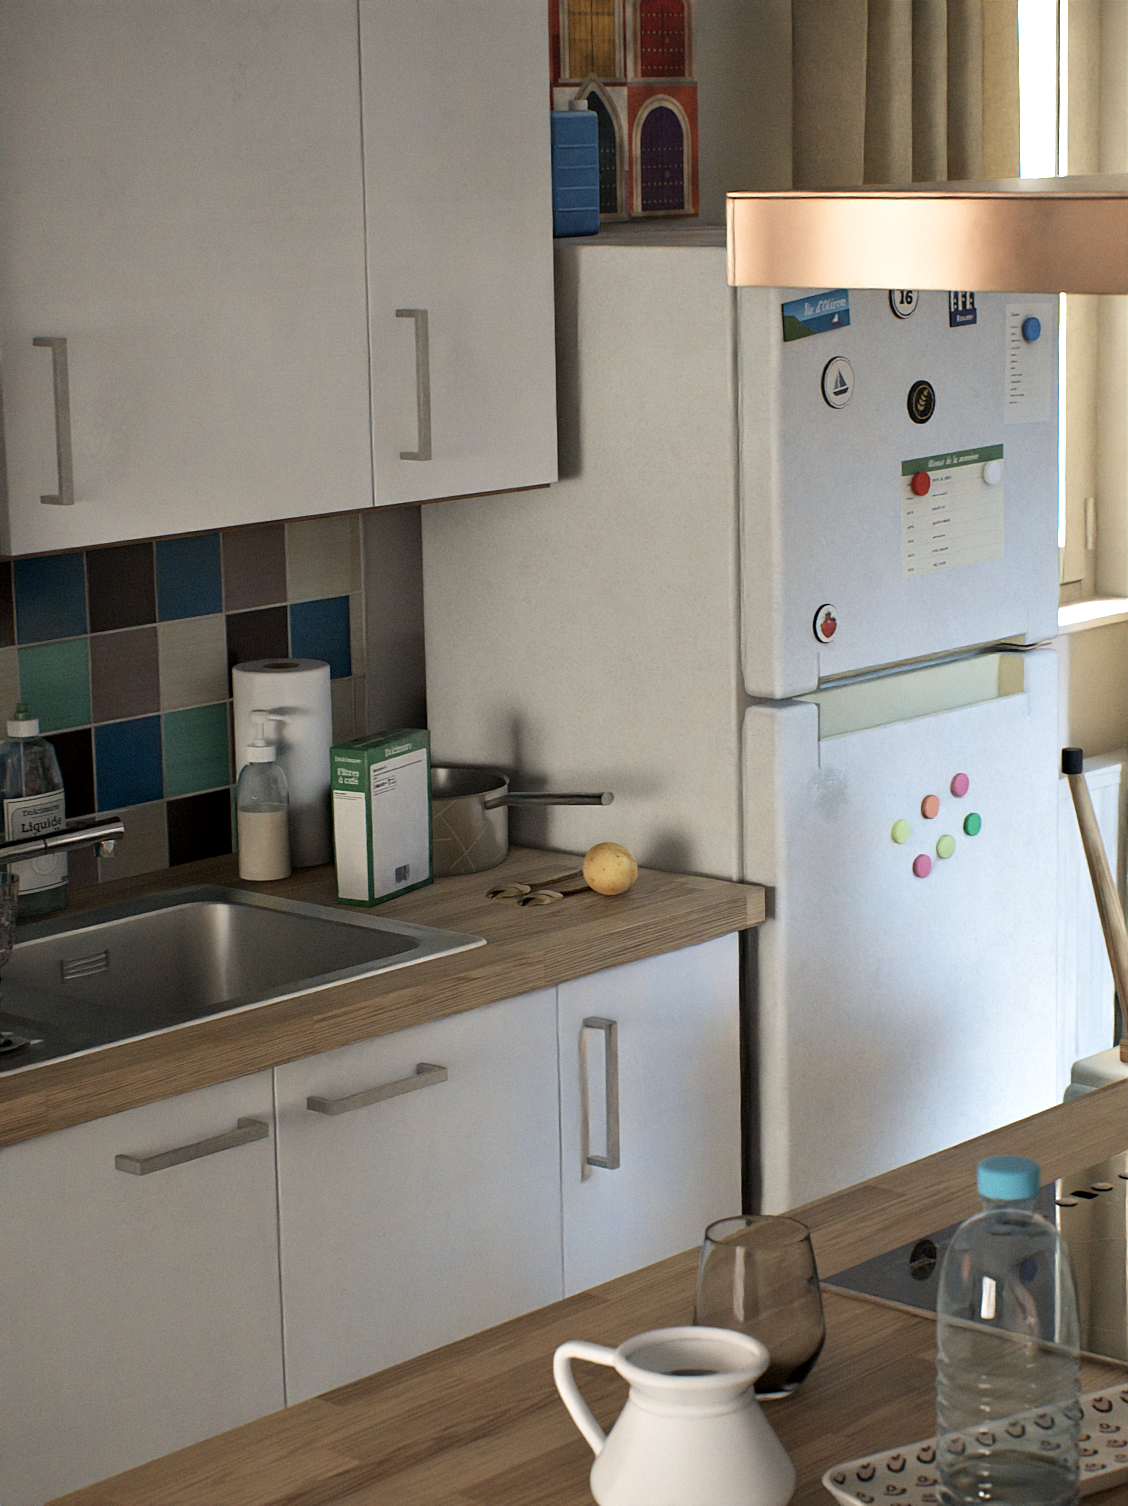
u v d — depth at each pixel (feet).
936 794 13.253
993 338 13.214
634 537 12.822
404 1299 11.421
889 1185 9.032
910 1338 7.906
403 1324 11.430
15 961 11.850
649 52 14.531
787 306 12.240
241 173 11.455
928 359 12.918
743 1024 12.857
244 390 11.567
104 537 11.182
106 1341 10.455
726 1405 6.841
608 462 12.854
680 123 14.727
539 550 13.155
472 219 12.293
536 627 13.225
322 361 11.820
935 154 14.867
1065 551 17.902
